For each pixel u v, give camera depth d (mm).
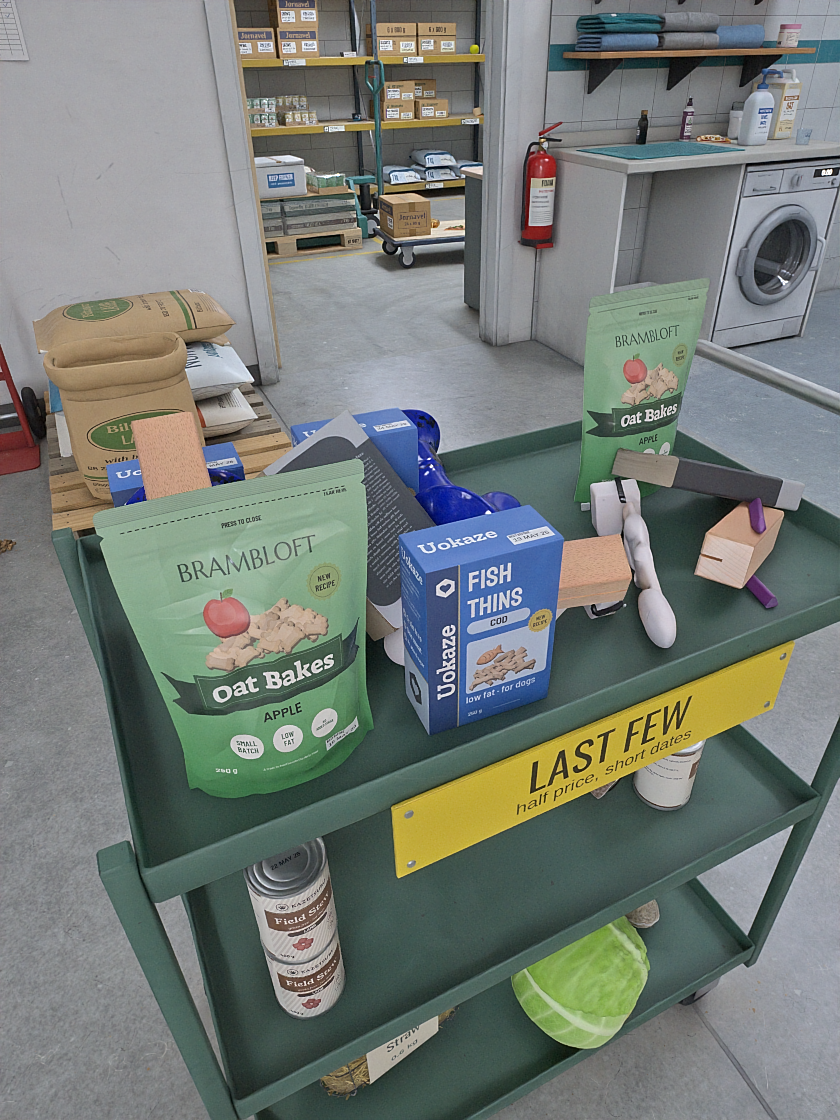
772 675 693
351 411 3253
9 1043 1199
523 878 874
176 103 2826
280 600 480
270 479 450
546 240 3563
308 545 479
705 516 864
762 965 1285
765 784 980
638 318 797
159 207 2979
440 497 697
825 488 2643
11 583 2234
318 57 6706
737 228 3454
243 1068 715
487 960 797
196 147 2926
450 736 594
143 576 446
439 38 7036
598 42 3273
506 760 573
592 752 620
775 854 1459
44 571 2284
